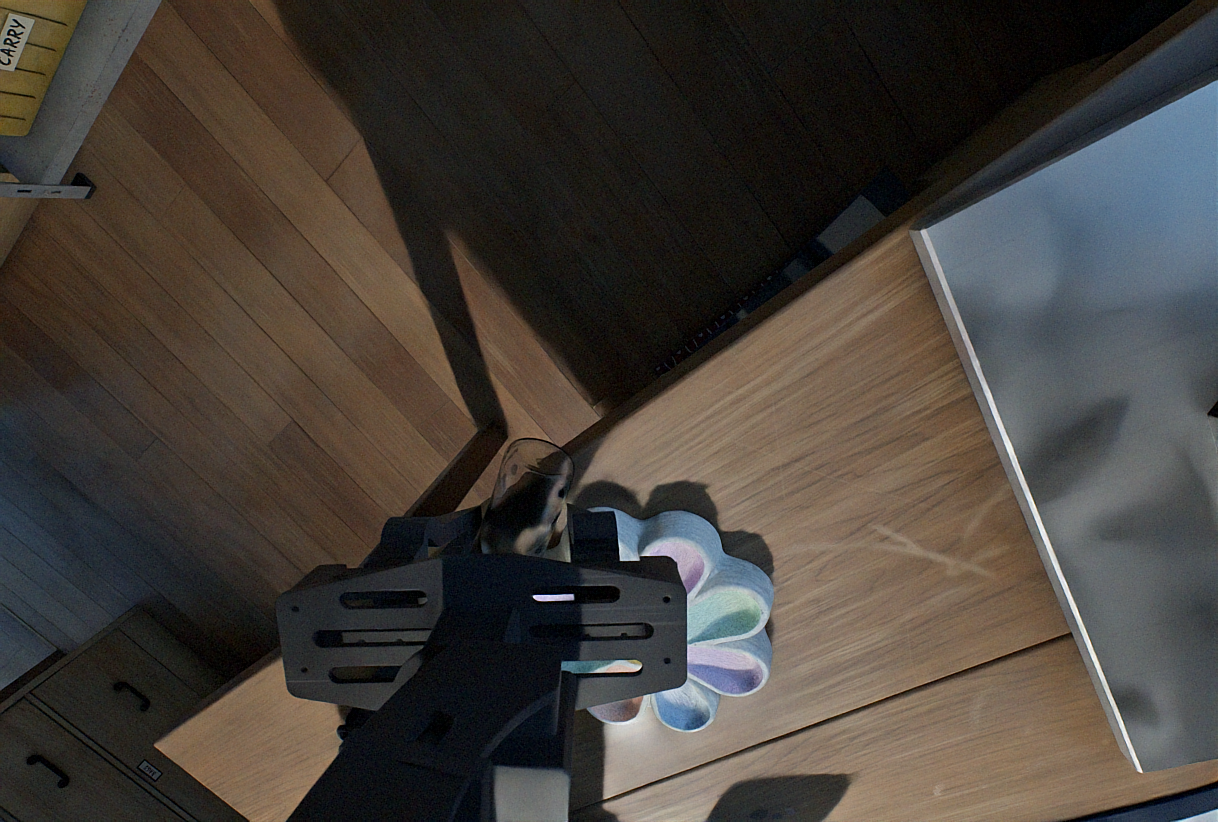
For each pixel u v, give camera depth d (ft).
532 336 3.375
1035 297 0.693
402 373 3.629
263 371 3.813
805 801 1.191
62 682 4.361
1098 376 0.717
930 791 1.117
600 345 3.323
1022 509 0.842
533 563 0.593
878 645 1.000
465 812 0.386
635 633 0.659
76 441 4.379
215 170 3.307
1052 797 1.068
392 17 2.827
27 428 4.414
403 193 3.169
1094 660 0.883
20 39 2.625
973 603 0.933
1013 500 0.851
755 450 0.892
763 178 2.825
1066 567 0.826
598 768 1.265
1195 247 0.646
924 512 0.884
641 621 0.604
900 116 2.623
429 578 0.597
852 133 2.682
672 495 0.951
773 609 1.008
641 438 0.919
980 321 0.715
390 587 0.599
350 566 4.400
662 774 1.236
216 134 3.221
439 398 3.655
